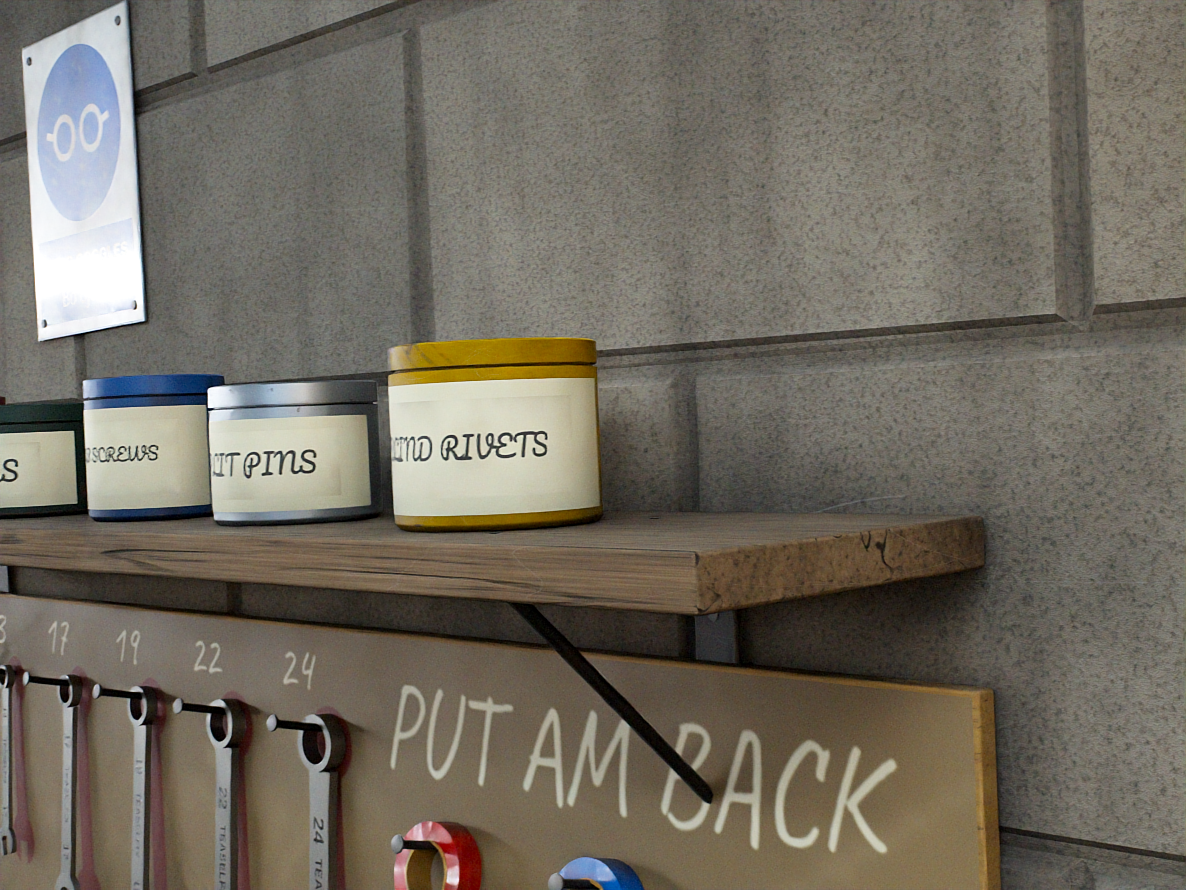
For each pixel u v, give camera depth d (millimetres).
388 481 1082
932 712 764
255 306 1186
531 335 977
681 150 885
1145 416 700
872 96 795
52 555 991
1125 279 704
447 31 1022
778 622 850
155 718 1281
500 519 786
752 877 847
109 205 1324
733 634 864
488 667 991
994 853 753
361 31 1092
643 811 902
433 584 729
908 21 778
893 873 784
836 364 822
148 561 909
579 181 943
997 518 754
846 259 809
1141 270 698
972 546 746
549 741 955
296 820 1146
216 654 1213
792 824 827
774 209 841
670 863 889
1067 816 735
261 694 1171
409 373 801
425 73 1039
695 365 891
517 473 787
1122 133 702
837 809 806
